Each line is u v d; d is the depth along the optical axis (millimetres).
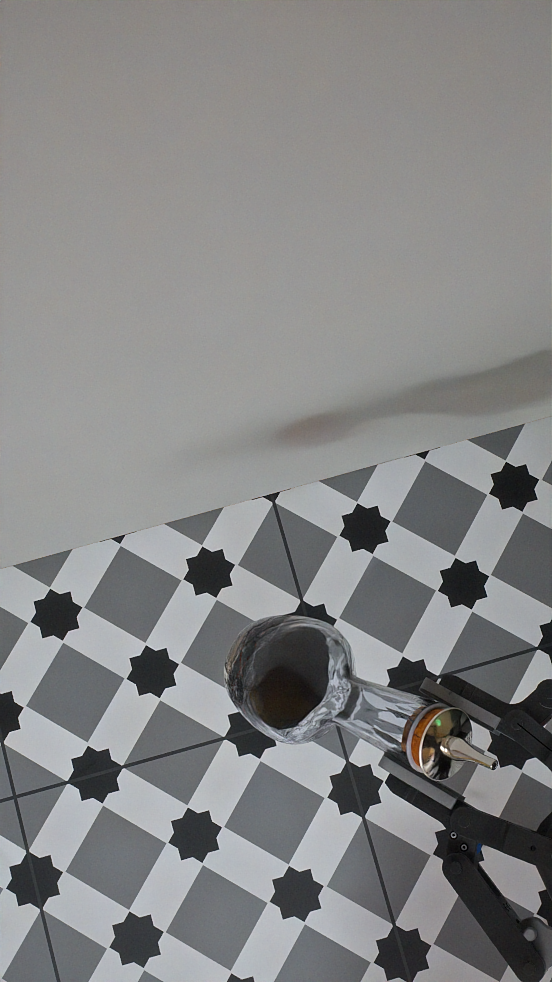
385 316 551
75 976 853
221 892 865
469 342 641
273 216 402
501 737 886
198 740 888
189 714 892
